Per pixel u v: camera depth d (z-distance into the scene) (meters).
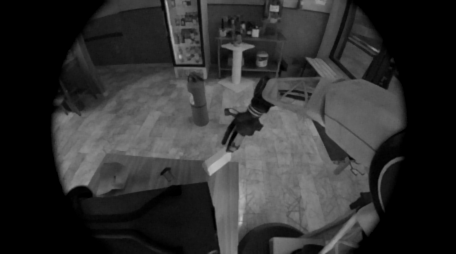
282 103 0.343
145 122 2.141
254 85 2.882
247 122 0.549
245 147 1.855
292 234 0.962
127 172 0.681
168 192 0.333
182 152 1.793
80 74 2.241
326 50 2.754
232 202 0.653
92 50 3.135
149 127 2.072
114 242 0.260
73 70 2.178
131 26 2.809
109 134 1.968
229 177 0.735
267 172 1.625
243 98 2.579
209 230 0.298
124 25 2.787
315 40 2.862
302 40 2.889
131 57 3.290
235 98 2.576
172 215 0.311
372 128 0.148
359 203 1.194
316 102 0.236
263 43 2.994
